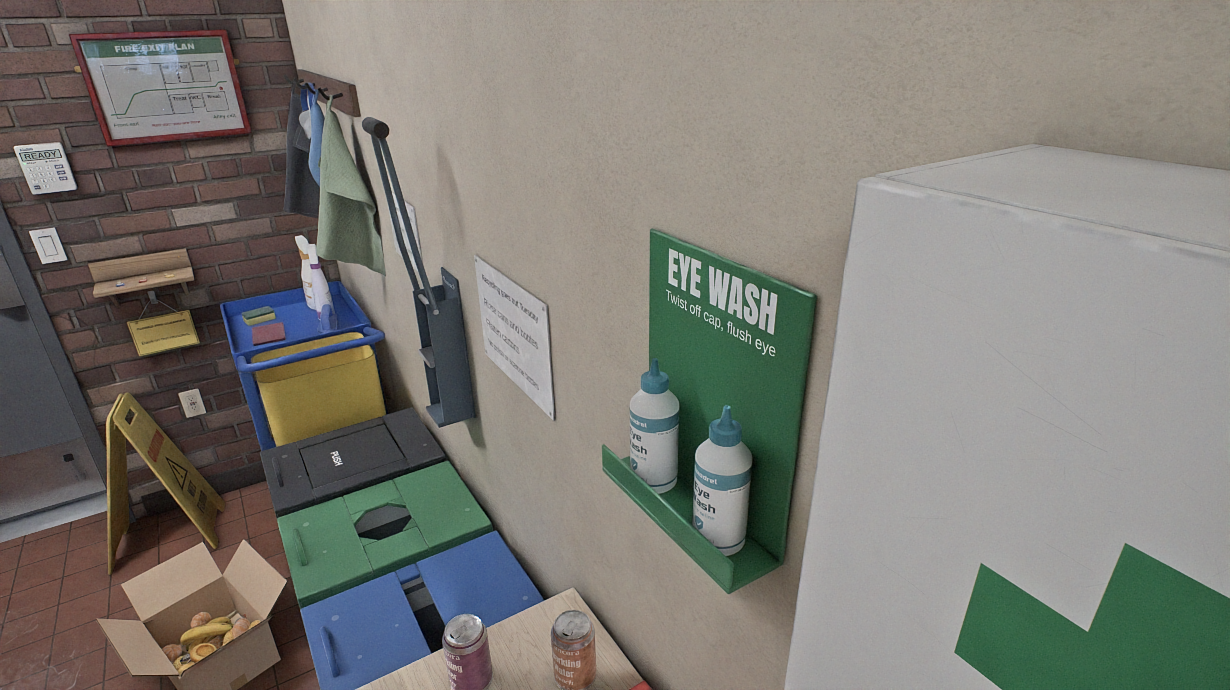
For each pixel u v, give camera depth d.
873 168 0.485
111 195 2.320
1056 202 0.274
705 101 0.620
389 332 2.207
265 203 2.574
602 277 0.872
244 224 2.563
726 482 0.650
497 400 1.389
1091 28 0.351
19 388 2.595
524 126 0.958
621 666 1.075
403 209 1.294
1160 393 0.235
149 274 2.443
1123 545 0.258
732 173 0.613
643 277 0.787
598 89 0.769
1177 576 0.244
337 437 1.916
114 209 2.335
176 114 2.320
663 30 0.645
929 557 0.340
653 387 0.736
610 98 0.753
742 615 0.787
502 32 0.943
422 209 1.511
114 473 2.418
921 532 0.340
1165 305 0.227
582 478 1.101
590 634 0.994
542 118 0.905
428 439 1.893
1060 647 0.290
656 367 0.737
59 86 2.142
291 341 2.133
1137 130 0.345
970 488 0.309
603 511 1.061
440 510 1.619
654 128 0.697
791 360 0.599
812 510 0.407
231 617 2.233
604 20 0.725
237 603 2.245
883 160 0.476
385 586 1.406
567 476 1.157
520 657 1.094
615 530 1.040
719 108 0.606
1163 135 0.337
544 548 1.368
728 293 0.651
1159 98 0.335
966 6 0.402
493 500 1.615
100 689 2.055
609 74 0.742
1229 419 0.220
